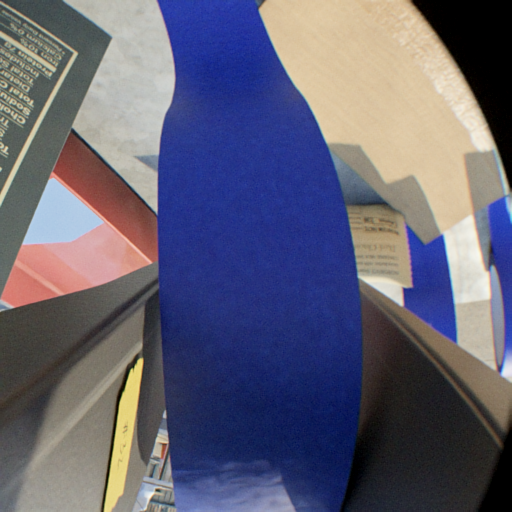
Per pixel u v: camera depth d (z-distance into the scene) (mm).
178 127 58
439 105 129
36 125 159
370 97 156
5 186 147
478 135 123
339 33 133
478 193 154
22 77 159
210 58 75
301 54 157
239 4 70
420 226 208
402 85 136
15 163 151
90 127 272
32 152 156
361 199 229
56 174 251
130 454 51
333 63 151
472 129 123
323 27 136
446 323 197
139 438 54
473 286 228
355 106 167
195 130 55
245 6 69
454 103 120
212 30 75
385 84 143
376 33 120
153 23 181
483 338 1081
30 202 152
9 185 148
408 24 103
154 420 61
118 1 174
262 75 63
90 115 261
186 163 52
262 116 51
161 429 3524
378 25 115
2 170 147
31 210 152
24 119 156
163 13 81
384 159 185
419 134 155
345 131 186
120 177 311
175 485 51
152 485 3301
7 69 155
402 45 116
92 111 257
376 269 208
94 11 184
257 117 51
